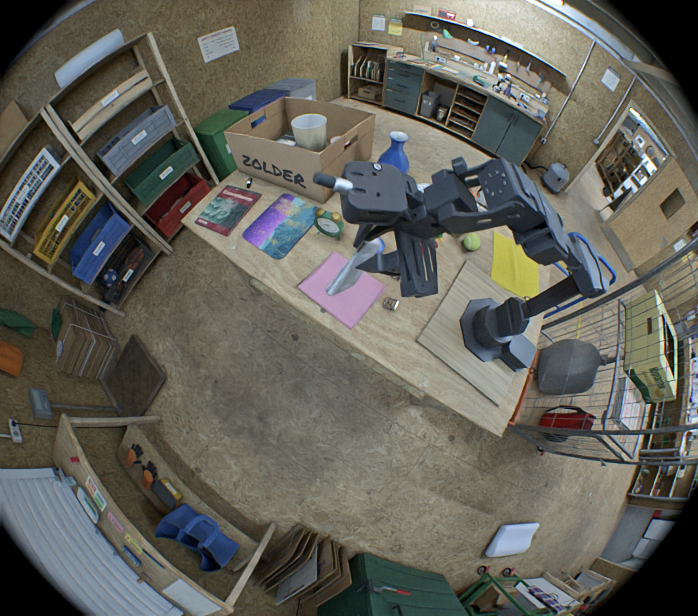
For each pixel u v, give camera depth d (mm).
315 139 609
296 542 858
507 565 703
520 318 472
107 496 392
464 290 696
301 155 655
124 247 1637
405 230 213
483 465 1178
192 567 526
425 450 1261
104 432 978
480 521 991
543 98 1348
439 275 725
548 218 145
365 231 290
